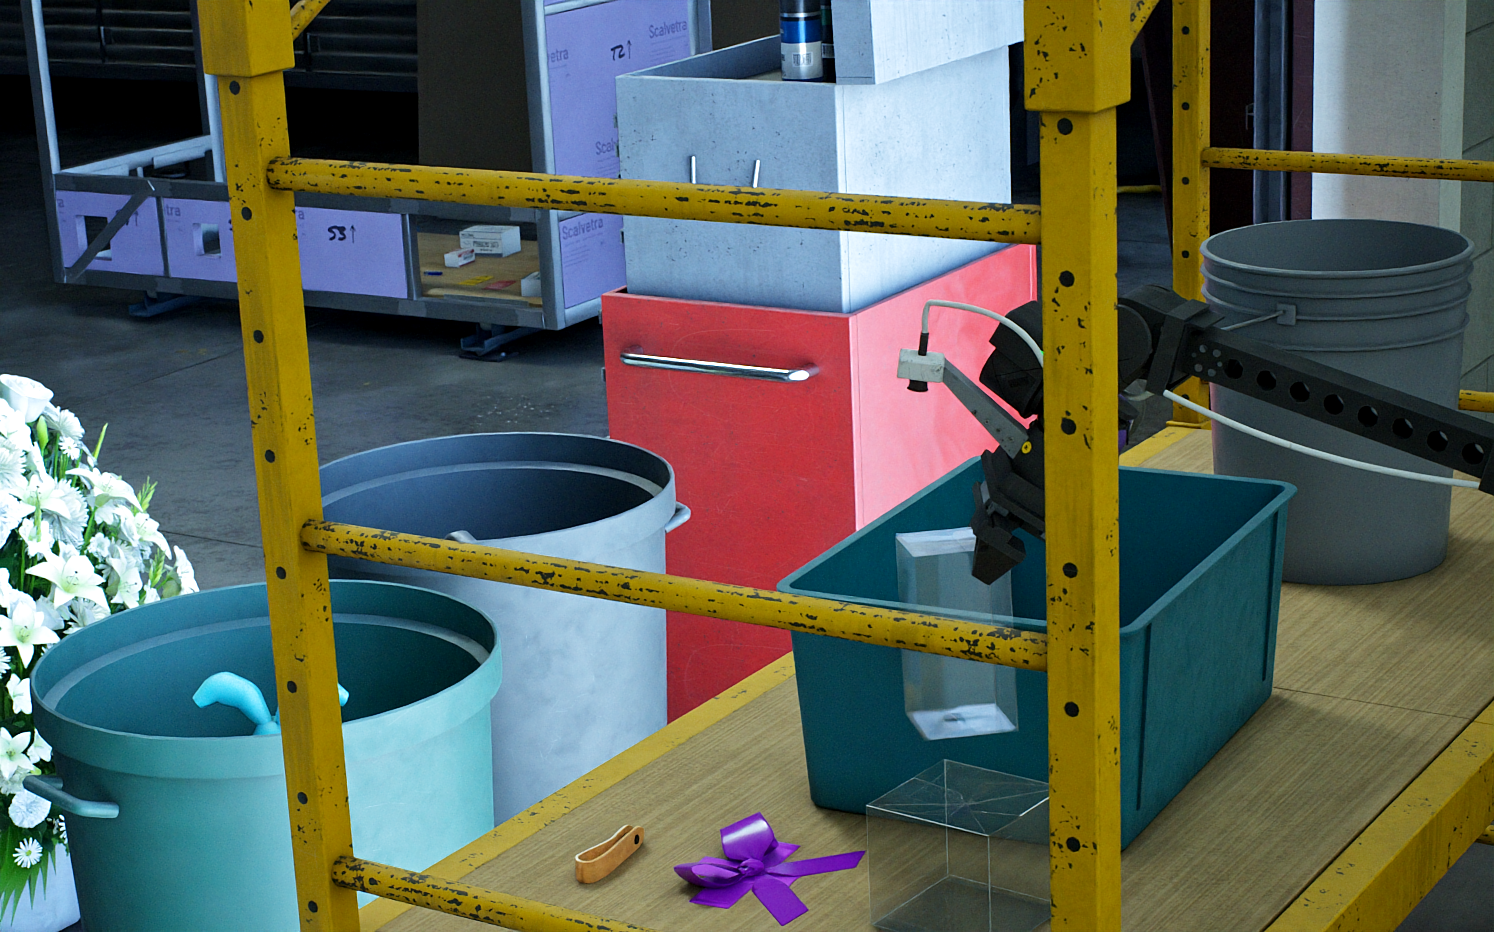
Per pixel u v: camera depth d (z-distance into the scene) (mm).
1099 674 1891
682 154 4438
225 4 2159
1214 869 2444
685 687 4681
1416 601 3084
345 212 8167
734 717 2861
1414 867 2505
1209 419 3837
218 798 3090
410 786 3161
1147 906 2380
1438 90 4535
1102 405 1845
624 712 3883
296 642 2310
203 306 9018
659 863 2522
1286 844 2486
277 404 2250
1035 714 2467
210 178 9459
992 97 4677
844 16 4207
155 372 8175
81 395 7955
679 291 4512
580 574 2130
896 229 1893
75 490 4367
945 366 2204
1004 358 2210
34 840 4096
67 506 4322
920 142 4489
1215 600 2610
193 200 8498
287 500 2273
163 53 12091
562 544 3725
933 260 4571
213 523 6656
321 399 7755
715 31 10367
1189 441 3748
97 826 3183
